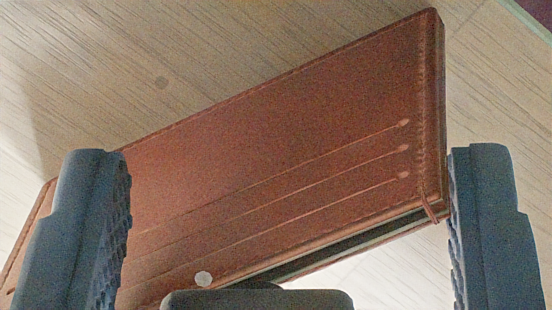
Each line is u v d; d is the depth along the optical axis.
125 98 0.320
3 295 0.287
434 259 0.333
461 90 0.311
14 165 0.332
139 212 0.286
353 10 0.305
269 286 0.190
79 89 0.320
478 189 0.245
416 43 0.288
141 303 0.252
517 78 0.309
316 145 0.270
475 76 0.310
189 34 0.311
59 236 0.240
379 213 0.235
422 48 0.285
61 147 0.328
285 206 0.255
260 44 0.311
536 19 0.211
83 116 0.324
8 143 0.329
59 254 0.236
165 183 0.293
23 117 0.325
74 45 0.315
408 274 0.335
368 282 0.337
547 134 0.314
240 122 0.300
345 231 0.237
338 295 0.187
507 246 0.232
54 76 0.320
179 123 0.320
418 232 0.329
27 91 0.322
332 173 0.256
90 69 0.318
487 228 0.236
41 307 0.225
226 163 0.285
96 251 0.238
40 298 0.227
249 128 0.294
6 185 0.334
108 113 0.323
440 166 0.242
